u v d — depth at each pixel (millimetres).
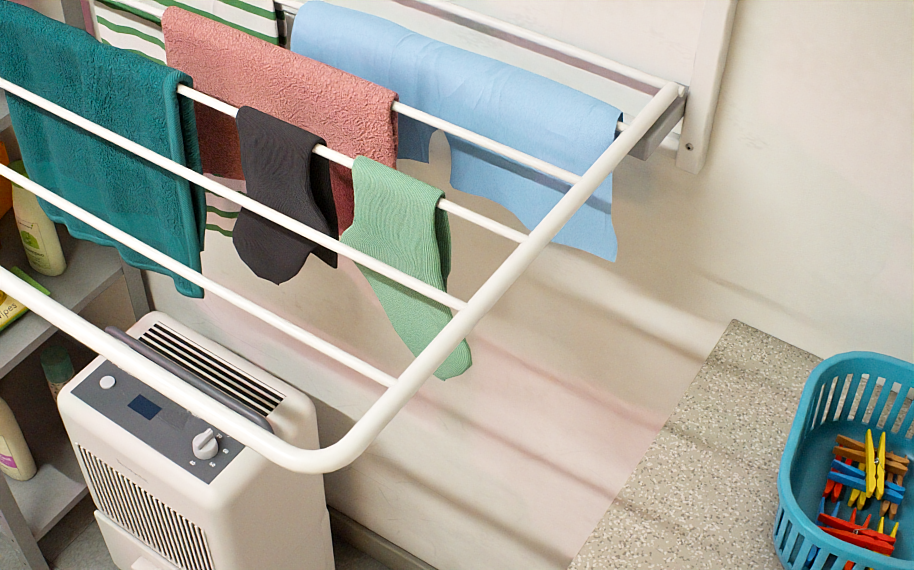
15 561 1908
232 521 1462
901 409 1040
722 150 1014
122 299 1932
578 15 1016
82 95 1021
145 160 1041
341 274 1489
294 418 1517
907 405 1044
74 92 1050
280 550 1631
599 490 1448
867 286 1006
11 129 1805
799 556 871
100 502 1682
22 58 1068
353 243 920
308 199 919
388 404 701
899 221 944
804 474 981
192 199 1072
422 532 1802
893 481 959
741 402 1047
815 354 1094
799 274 1046
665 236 1119
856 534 905
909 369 947
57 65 1030
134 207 1097
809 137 949
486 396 1466
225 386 1543
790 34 900
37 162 1165
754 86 952
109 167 1063
